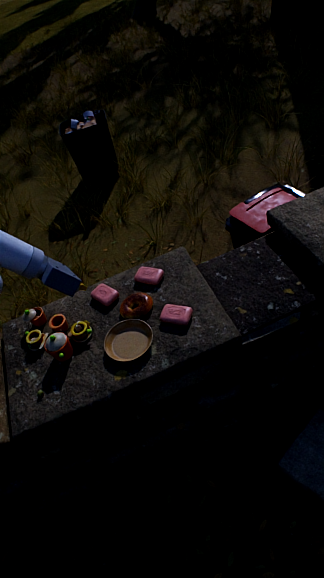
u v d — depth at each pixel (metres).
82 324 1.148
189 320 1.096
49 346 1.061
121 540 1.388
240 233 1.722
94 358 1.098
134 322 1.133
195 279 1.216
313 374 1.443
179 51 4.857
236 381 1.246
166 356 1.050
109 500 1.493
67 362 1.109
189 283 1.211
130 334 1.122
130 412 1.173
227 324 1.076
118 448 1.360
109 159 3.027
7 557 1.420
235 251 1.368
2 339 1.286
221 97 3.809
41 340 1.156
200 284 1.198
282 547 1.265
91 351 1.117
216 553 1.292
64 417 1.001
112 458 1.350
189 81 3.960
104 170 3.091
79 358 1.109
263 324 1.139
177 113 3.519
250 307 1.191
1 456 1.092
